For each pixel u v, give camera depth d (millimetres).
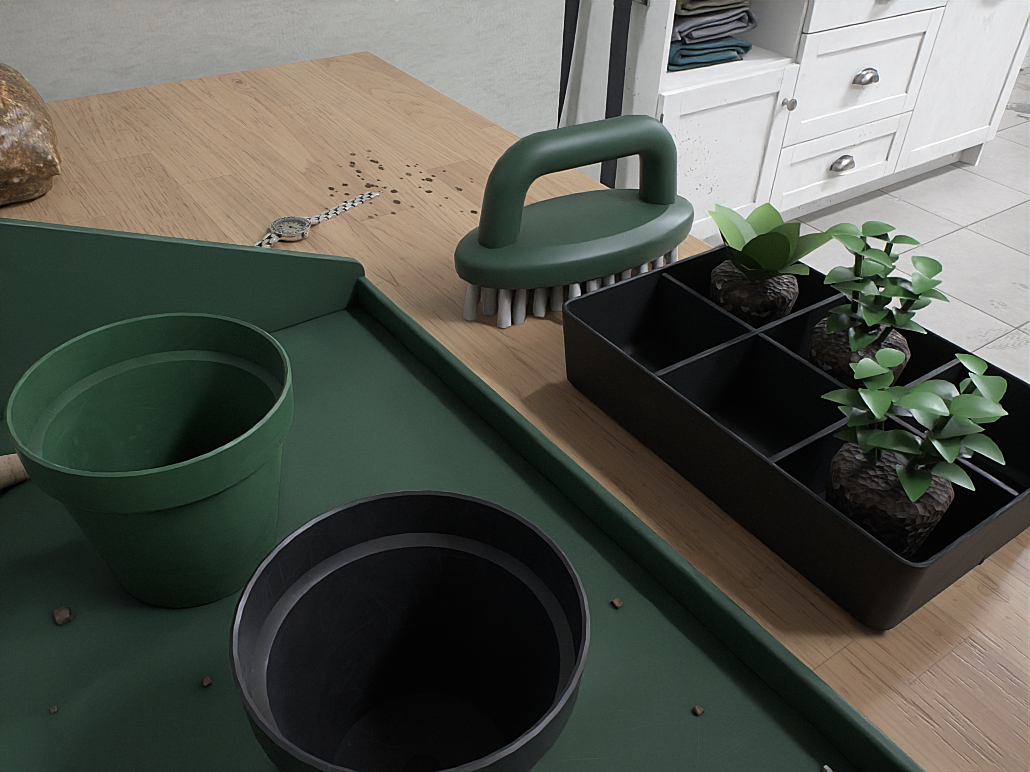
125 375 328
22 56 724
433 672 287
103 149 656
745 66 2124
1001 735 295
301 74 807
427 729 280
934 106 2666
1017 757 289
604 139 459
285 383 296
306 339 458
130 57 772
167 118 710
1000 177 2977
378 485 373
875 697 305
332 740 270
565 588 239
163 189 606
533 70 1031
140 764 272
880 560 304
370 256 541
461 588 269
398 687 287
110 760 272
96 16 741
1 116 548
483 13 953
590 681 301
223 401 341
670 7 1872
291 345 454
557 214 491
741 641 305
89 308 396
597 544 351
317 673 259
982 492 338
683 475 387
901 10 2311
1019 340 2171
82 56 750
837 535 318
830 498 338
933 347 411
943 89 2646
